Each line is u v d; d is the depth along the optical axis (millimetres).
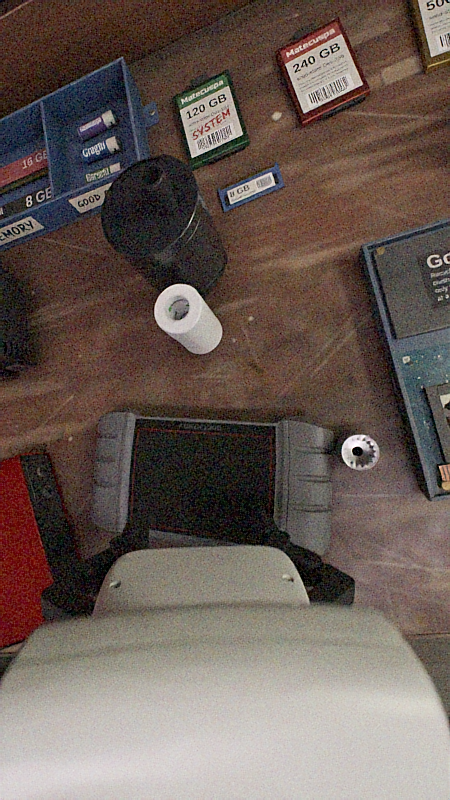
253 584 152
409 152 317
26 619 319
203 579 154
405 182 315
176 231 251
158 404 358
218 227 361
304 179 341
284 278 336
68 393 389
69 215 398
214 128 366
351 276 319
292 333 329
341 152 334
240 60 375
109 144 389
